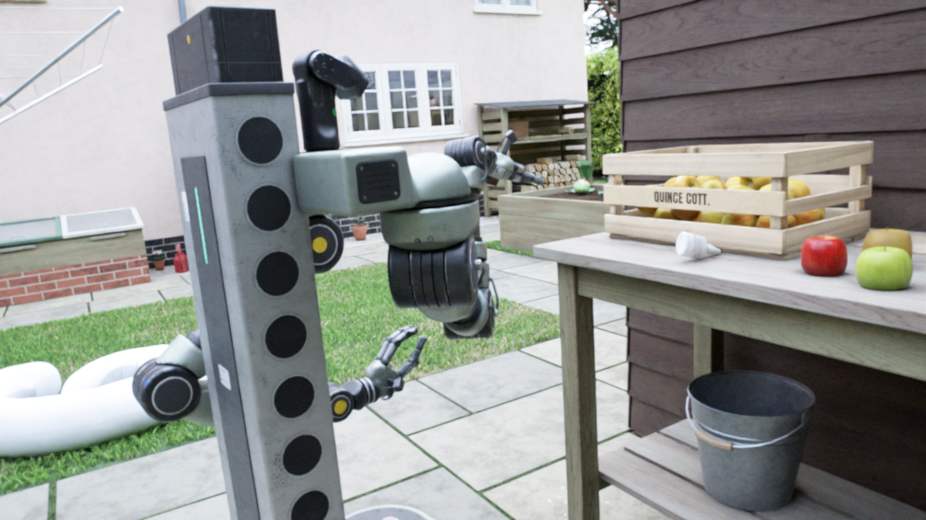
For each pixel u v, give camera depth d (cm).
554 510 183.0
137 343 379.7
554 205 530.8
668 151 162.7
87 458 231.5
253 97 85.2
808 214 128.1
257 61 86.4
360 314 410.7
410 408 261.0
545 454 215.4
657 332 207.1
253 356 89.0
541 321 359.1
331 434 97.9
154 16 616.4
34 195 583.5
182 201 101.6
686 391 201.2
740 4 164.0
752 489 136.8
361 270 546.1
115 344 378.6
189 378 113.0
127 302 496.9
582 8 888.8
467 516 183.5
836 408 159.5
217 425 109.4
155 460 231.5
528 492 193.4
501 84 834.9
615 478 156.5
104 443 246.2
